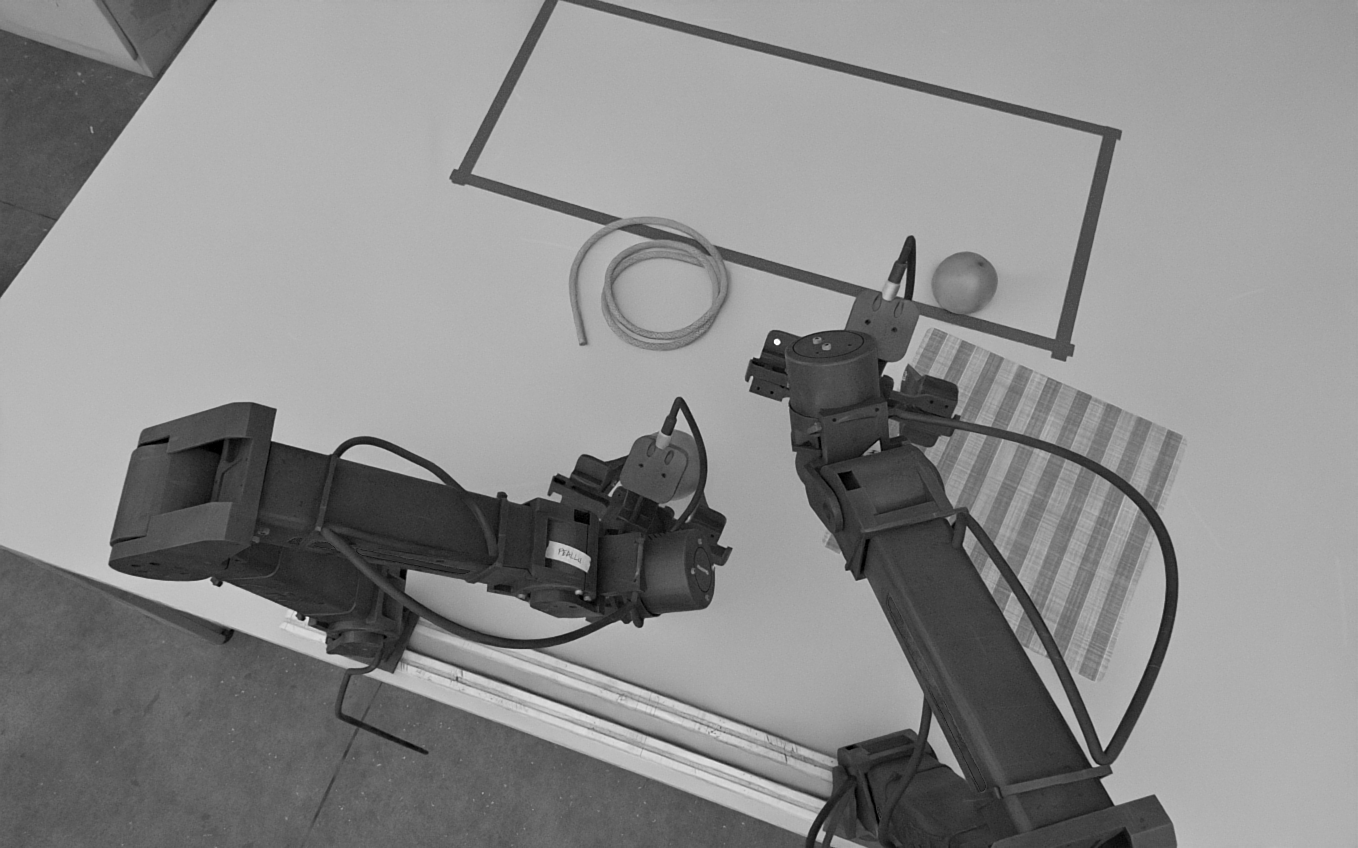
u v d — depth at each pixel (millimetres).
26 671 1730
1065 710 939
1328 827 902
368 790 1655
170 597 973
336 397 1063
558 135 1212
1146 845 467
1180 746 927
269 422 565
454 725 1698
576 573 678
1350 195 1185
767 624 968
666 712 913
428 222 1157
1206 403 1072
